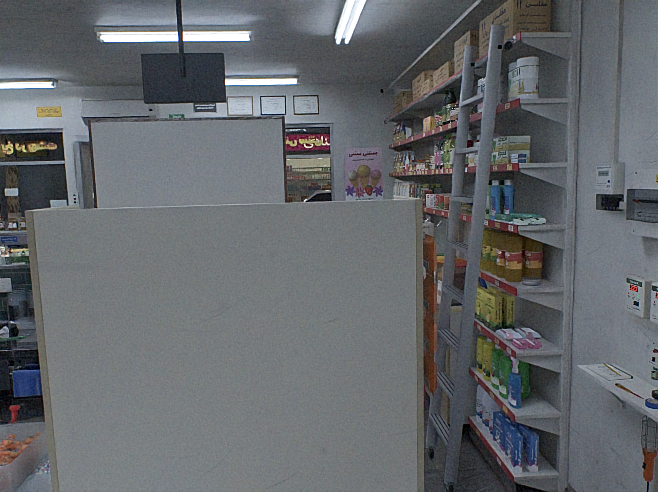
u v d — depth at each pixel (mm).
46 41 4475
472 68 2878
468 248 2620
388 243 1157
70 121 6579
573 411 2647
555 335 2768
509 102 2577
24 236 4990
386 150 6914
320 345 1173
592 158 2402
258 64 5579
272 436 1190
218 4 3666
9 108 6508
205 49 4892
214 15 3905
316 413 1191
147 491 1184
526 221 2568
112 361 1143
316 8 3809
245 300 1149
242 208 1125
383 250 1158
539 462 2824
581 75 2468
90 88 6551
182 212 1117
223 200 3319
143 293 1131
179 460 1181
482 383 3095
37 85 5985
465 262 3921
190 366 1157
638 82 2068
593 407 2466
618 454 2284
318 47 4932
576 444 2629
